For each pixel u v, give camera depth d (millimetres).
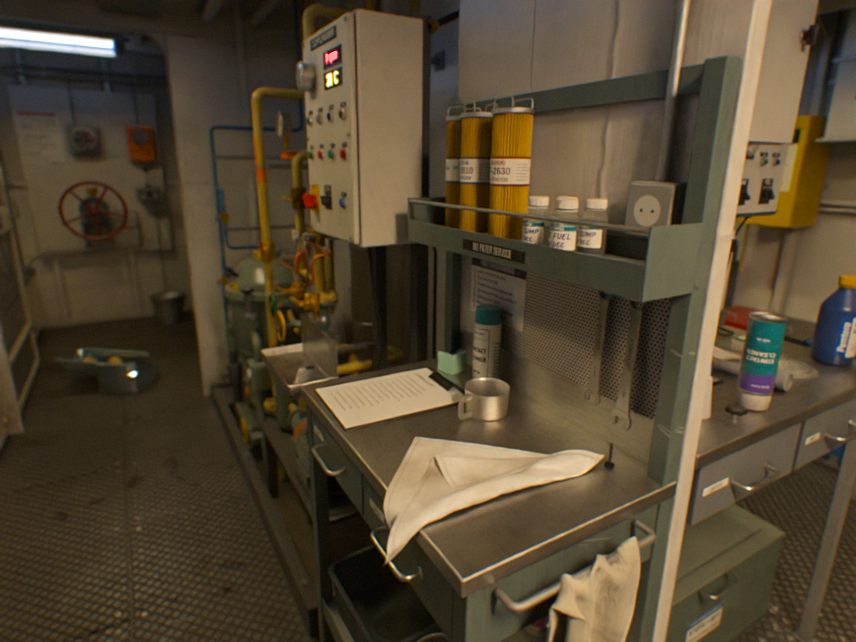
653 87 825
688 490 917
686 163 809
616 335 951
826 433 1202
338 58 1274
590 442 1006
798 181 2559
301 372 1524
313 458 1280
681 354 810
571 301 1038
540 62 1051
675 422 843
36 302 4095
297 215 1872
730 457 993
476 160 1091
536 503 822
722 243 790
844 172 2654
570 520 783
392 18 1247
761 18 711
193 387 3268
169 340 4131
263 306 2281
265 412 2281
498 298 1243
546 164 1073
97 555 1862
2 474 2340
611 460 945
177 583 1742
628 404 914
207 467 2409
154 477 2329
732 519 1583
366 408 1128
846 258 2718
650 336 888
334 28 1275
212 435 2693
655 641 990
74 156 4161
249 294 2214
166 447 2575
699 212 756
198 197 2854
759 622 1614
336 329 3116
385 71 1269
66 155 4133
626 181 909
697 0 763
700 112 736
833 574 1808
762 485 1010
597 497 839
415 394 1199
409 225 1289
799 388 1190
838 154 2667
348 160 1308
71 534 1966
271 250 2000
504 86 1155
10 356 2851
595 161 962
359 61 1232
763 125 1062
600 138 946
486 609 712
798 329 2646
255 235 3007
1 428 2505
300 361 1610
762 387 1056
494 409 1074
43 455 2495
